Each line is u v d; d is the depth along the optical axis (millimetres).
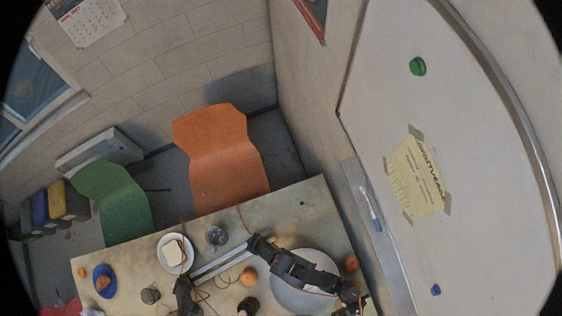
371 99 549
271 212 1201
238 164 1585
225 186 1544
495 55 206
